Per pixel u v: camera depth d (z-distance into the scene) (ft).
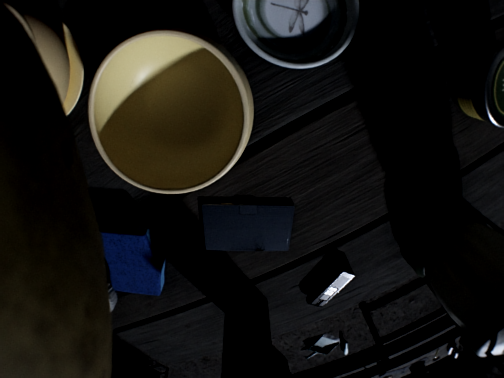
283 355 6.103
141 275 0.838
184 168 0.671
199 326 1.152
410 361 4.023
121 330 1.189
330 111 0.684
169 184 0.616
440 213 0.742
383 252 0.962
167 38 0.489
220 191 0.787
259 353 0.832
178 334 1.192
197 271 0.954
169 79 0.600
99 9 0.504
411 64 0.636
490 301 0.459
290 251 0.923
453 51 0.589
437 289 0.677
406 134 0.720
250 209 0.803
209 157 0.673
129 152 0.615
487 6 0.509
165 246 0.886
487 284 0.498
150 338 1.218
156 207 0.835
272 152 0.734
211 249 0.881
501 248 0.530
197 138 0.682
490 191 0.852
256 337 0.899
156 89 0.609
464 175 0.807
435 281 0.693
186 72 0.594
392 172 0.784
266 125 0.694
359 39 0.584
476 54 0.520
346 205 0.837
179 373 6.629
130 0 0.504
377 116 0.691
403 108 0.679
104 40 0.550
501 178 0.823
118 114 0.585
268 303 1.073
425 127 0.710
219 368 6.414
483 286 0.506
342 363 6.759
